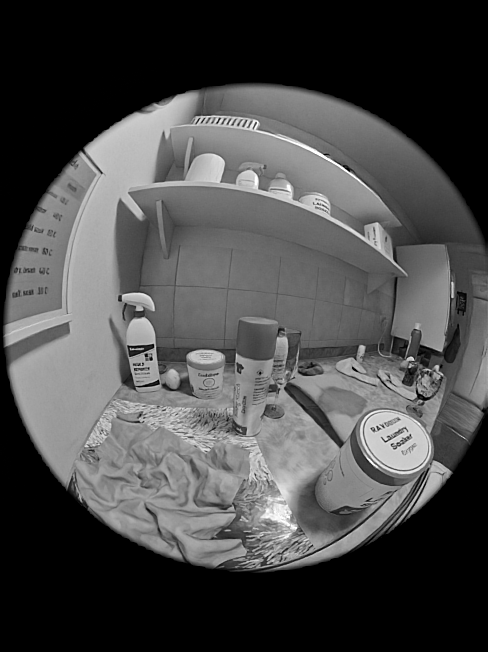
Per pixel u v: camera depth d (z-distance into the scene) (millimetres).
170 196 252
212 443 230
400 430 93
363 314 798
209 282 532
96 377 214
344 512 61
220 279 541
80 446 84
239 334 230
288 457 208
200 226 470
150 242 432
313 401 360
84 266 157
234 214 384
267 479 160
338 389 414
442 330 460
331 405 300
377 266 578
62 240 69
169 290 497
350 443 112
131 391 316
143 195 214
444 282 410
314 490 128
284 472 174
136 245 366
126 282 359
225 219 420
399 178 348
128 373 386
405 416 112
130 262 358
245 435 257
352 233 365
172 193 241
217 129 170
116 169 99
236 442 241
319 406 312
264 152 303
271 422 308
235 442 241
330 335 744
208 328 569
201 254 500
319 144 405
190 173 264
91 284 194
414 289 687
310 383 399
